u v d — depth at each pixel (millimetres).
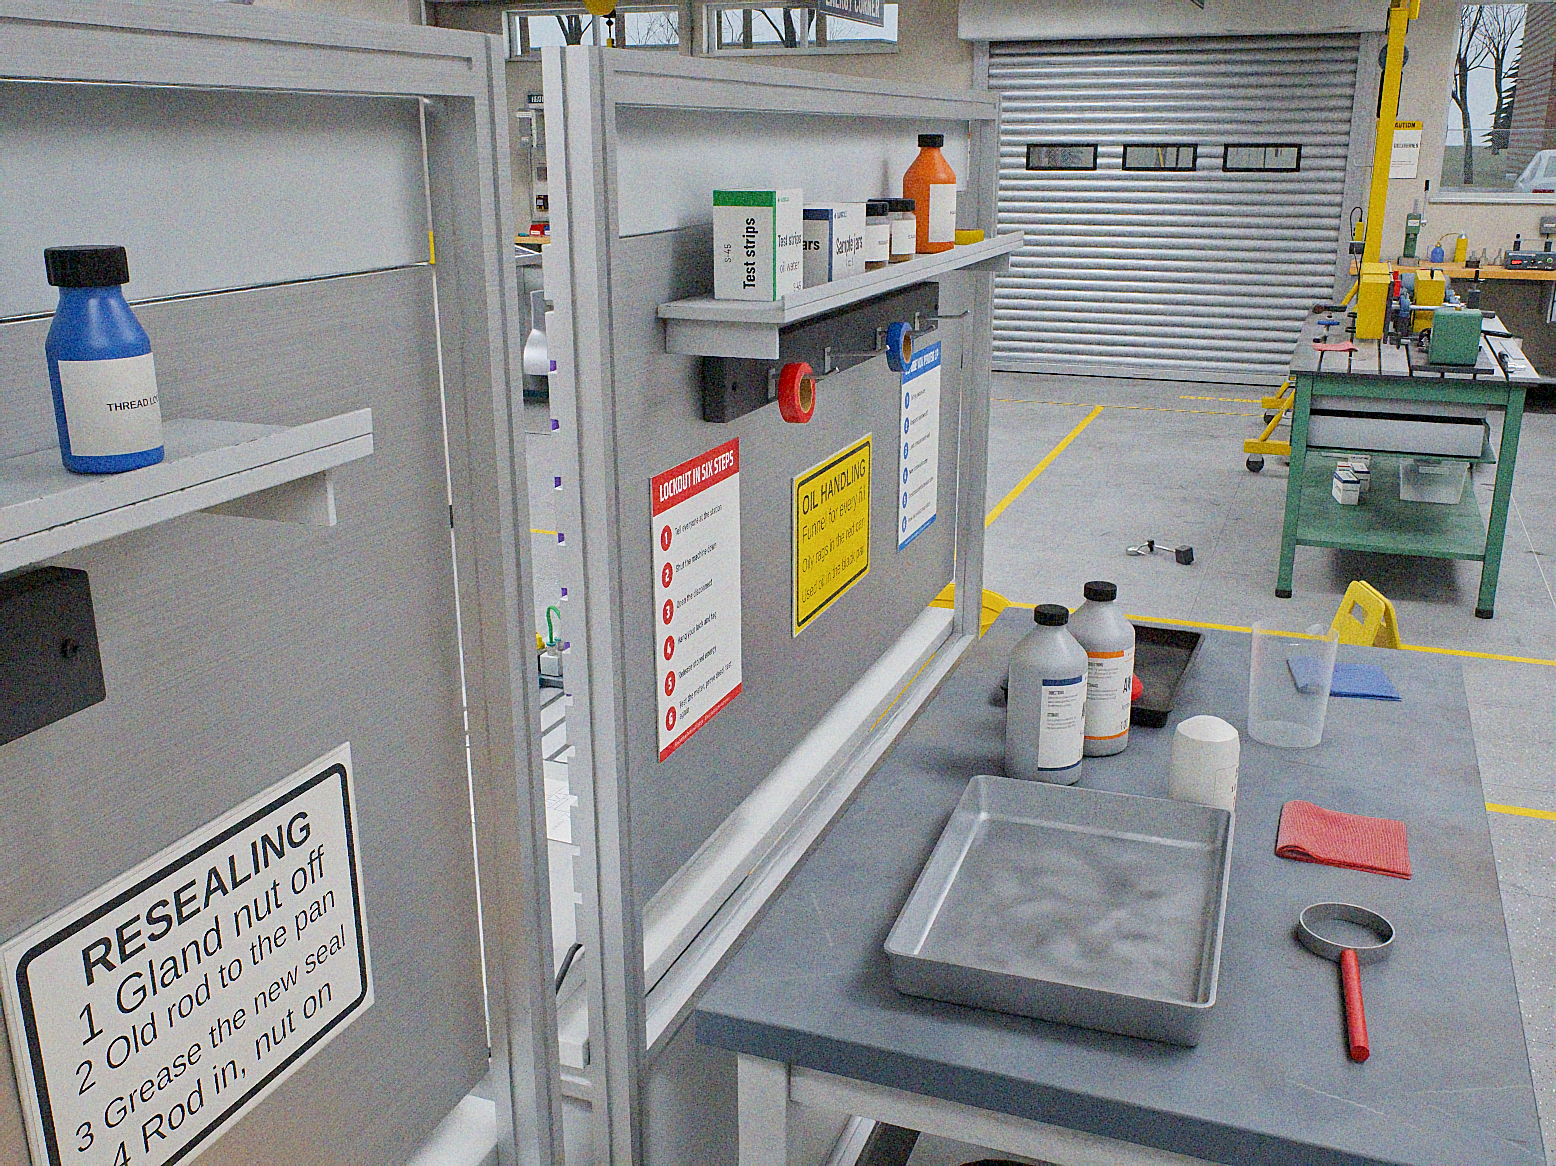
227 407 838
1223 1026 1328
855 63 10441
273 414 874
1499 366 5130
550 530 6351
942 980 1353
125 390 660
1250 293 9864
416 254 991
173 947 836
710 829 1601
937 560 2418
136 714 797
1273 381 9953
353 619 968
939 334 2280
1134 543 6134
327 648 946
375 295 954
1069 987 1305
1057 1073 1262
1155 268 10040
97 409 656
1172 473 7407
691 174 1381
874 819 1732
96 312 651
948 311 2316
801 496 1750
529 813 1132
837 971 1417
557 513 1264
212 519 836
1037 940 1469
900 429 2125
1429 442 5135
